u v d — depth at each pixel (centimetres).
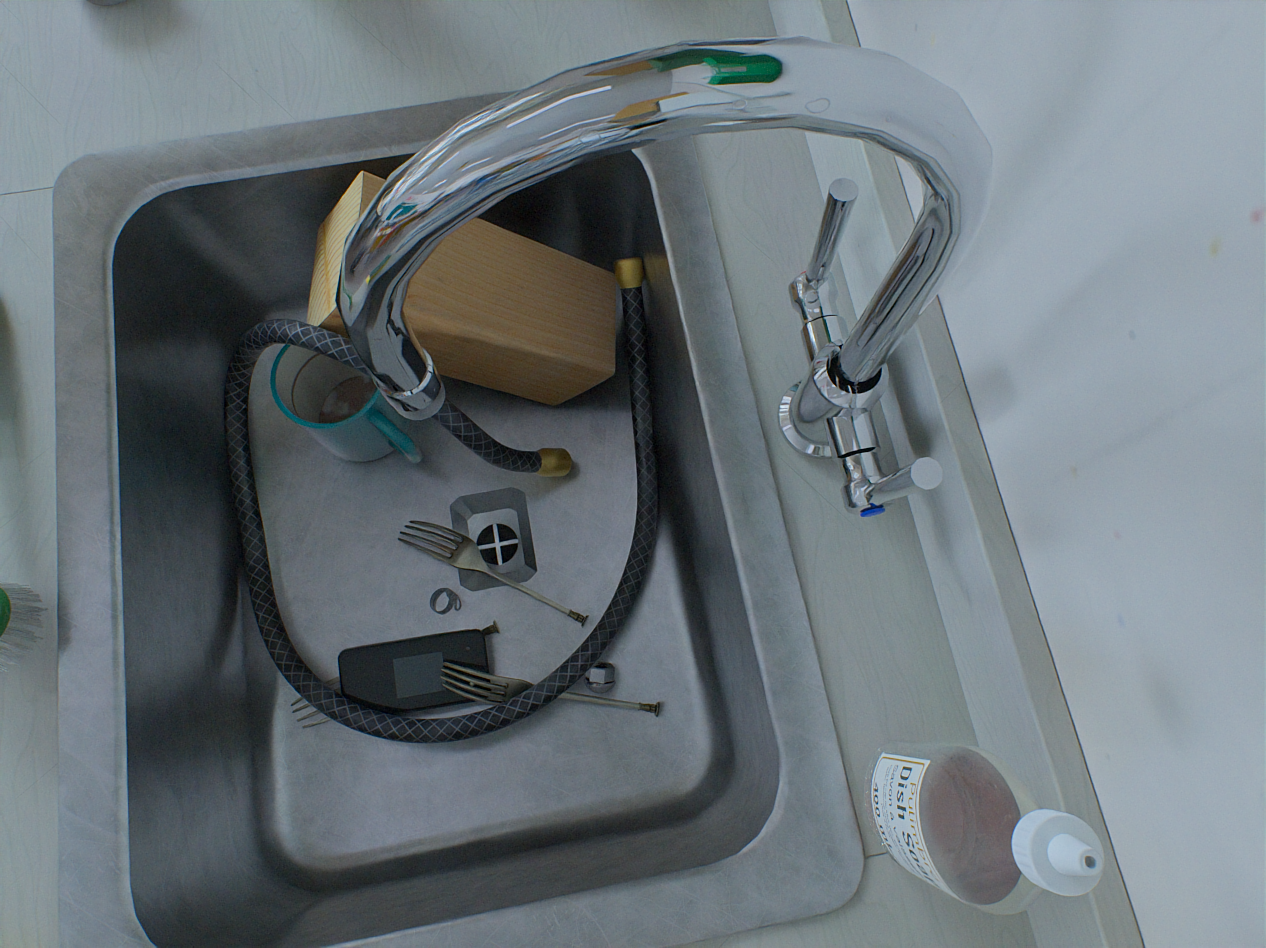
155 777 50.5
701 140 59.3
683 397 59.3
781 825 47.1
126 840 47.0
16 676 49.1
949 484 46.2
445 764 64.0
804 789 47.6
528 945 45.4
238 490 66.1
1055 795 40.8
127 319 57.0
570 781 63.7
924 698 49.3
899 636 50.3
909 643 50.2
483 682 62.2
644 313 67.8
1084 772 40.8
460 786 63.6
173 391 61.2
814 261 47.7
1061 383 37.4
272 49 60.8
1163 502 32.2
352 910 52.9
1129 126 30.5
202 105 59.5
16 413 53.3
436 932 45.5
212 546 62.4
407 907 50.9
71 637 49.4
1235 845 31.8
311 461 70.2
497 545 71.3
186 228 61.3
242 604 65.2
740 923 45.8
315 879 60.5
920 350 46.8
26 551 51.0
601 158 62.1
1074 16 32.4
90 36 60.9
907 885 46.7
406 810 63.1
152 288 60.8
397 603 67.2
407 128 58.9
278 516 68.9
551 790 63.6
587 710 65.2
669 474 68.7
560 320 62.7
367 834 62.6
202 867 53.3
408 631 66.7
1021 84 36.4
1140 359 32.1
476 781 63.7
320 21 61.5
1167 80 28.4
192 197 59.1
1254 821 30.6
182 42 60.8
